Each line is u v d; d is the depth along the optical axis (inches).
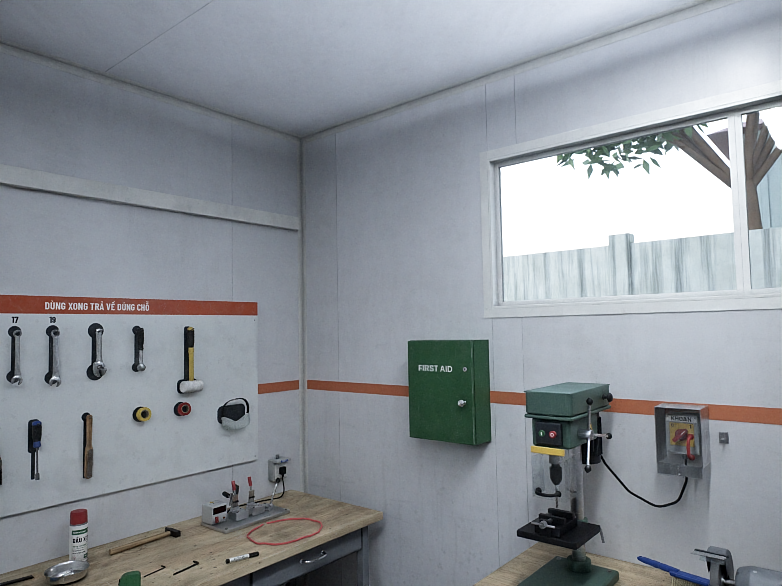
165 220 111.59
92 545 98.20
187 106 116.47
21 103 93.41
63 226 97.32
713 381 81.53
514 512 100.44
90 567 89.55
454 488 108.46
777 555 76.07
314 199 136.03
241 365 122.29
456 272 109.82
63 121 98.20
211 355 116.87
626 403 88.98
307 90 112.04
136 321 105.31
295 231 136.92
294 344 134.85
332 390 129.97
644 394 87.38
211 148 120.36
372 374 122.54
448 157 111.91
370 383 122.81
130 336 104.31
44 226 95.07
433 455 111.78
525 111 101.71
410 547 114.57
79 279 98.85
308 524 107.56
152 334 107.52
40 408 92.48
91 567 89.54
